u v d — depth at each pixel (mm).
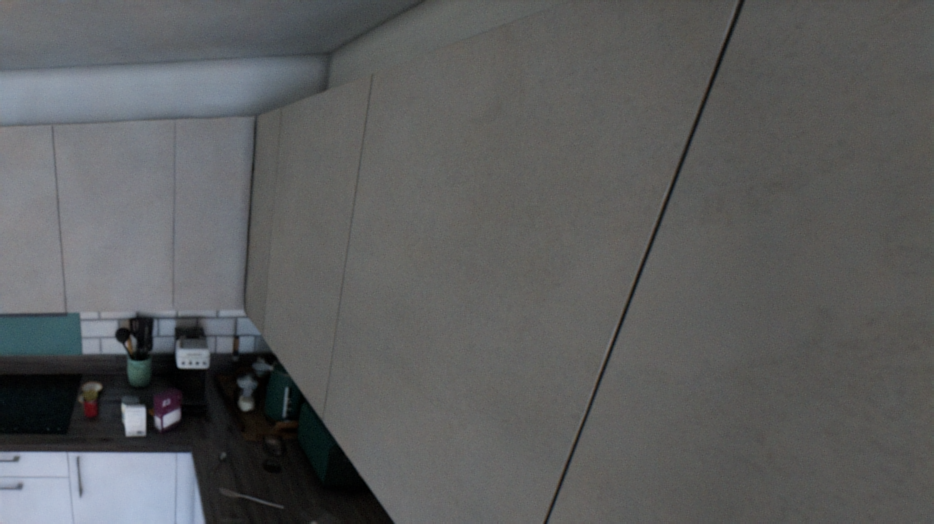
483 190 516
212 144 1526
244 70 1787
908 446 232
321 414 992
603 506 387
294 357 1160
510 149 477
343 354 879
